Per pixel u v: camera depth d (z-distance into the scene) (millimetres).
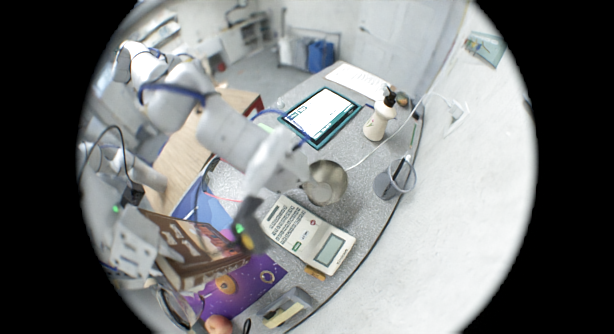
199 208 333
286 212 303
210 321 126
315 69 1860
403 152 404
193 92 111
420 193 272
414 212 249
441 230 133
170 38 1093
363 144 417
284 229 284
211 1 1107
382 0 614
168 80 97
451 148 213
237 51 2312
